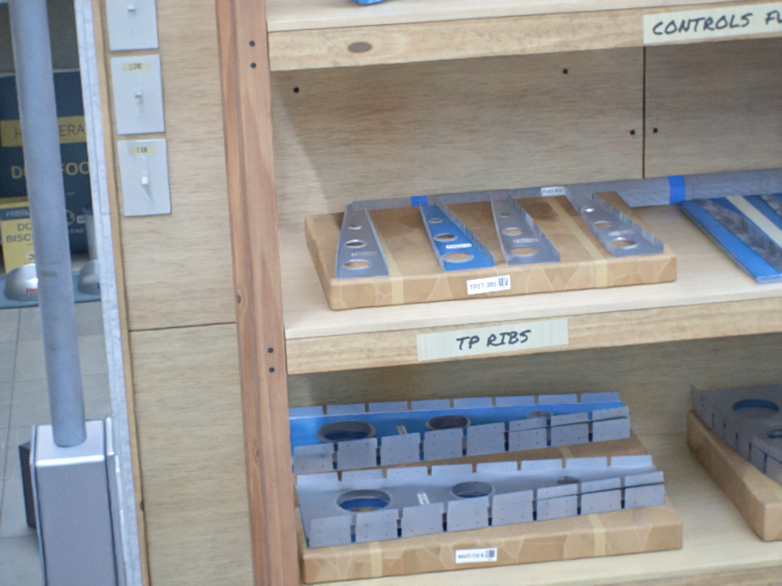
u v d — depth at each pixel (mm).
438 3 2437
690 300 2566
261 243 2453
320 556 2676
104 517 1299
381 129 2906
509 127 2934
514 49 2421
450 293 2571
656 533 2732
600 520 2744
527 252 2634
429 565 2701
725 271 2653
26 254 5815
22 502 4296
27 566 4002
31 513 4164
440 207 2834
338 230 2759
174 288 2938
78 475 1287
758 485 2799
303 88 2868
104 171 2864
